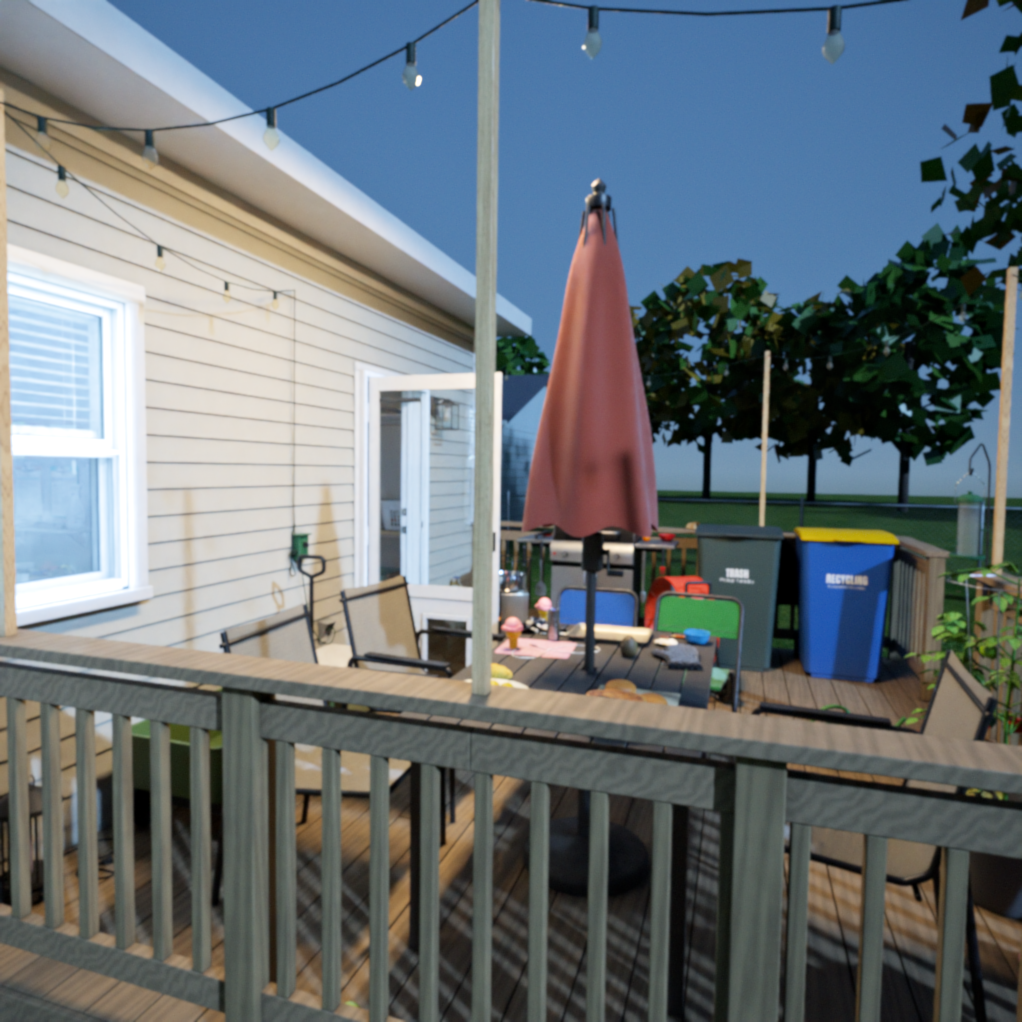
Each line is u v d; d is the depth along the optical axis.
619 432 2.324
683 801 1.329
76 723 1.817
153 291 2.896
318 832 2.734
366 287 4.534
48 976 1.946
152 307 2.899
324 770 1.583
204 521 3.219
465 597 4.333
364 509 4.480
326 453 4.154
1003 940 2.153
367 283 4.533
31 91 2.377
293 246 3.780
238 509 3.442
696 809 2.965
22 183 2.359
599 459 2.296
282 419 3.736
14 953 2.036
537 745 1.416
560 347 2.411
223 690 1.629
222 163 2.978
